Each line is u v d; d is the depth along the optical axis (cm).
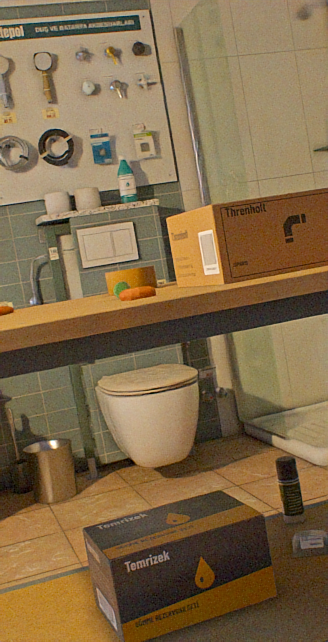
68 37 337.6
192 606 135.6
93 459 332.5
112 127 344.5
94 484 322.8
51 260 324.0
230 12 360.4
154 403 281.0
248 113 364.6
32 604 155.7
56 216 321.0
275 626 130.3
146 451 290.8
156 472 325.2
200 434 363.0
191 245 130.9
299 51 371.0
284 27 368.4
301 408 373.7
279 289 111.2
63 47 337.2
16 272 336.3
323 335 379.6
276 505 259.8
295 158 372.3
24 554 253.5
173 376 286.6
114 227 326.9
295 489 175.1
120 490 307.8
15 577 234.9
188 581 135.3
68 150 333.5
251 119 365.1
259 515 139.7
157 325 110.3
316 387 379.4
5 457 337.5
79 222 324.3
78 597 155.3
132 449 294.4
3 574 239.0
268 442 339.5
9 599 160.1
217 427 365.3
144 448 290.1
